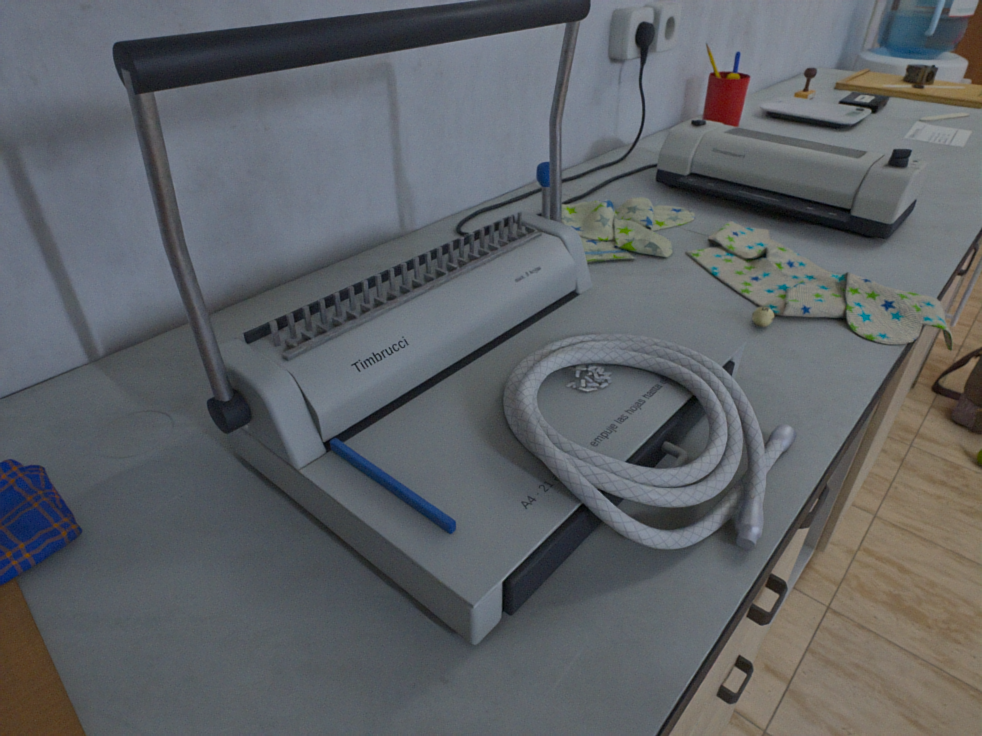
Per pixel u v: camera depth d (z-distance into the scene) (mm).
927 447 1901
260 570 441
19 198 557
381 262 834
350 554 453
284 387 446
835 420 577
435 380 541
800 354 663
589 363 551
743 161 977
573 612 416
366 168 825
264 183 725
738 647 756
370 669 384
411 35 438
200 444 546
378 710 364
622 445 476
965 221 957
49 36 530
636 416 503
